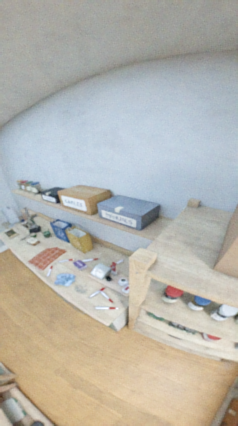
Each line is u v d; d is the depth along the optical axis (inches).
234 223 12.12
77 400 14.69
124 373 27.33
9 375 18.69
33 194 48.96
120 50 8.67
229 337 11.96
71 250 48.92
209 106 13.58
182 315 17.29
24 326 45.87
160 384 20.91
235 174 17.81
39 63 9.82
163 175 25.03
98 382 23.24
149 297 21.02
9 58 6.53
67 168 38.99
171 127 18.88
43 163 44.56
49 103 27.51
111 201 29.69
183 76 11.64
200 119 15.70
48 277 38.29
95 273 37.61
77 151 33.05
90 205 30.57
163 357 32.97
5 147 56.40
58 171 42.24
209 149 17.94
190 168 21.49
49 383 20.58
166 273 11.74
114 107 21.12
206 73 9.63
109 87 18.40
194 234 16.34
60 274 38.71
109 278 37.20
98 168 32.70
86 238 45.04
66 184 43.69
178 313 17.72
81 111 25.04
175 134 19.31
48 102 27.43
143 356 34.49
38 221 68.25
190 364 27.56
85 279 37.75
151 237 24.26
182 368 26.50
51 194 38.44
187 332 22.38
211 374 20.68
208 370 22.82
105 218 30.19
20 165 56.04
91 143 29.33
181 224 18.41
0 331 40.68
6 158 62.12
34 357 31.63
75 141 31.41
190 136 18.27
